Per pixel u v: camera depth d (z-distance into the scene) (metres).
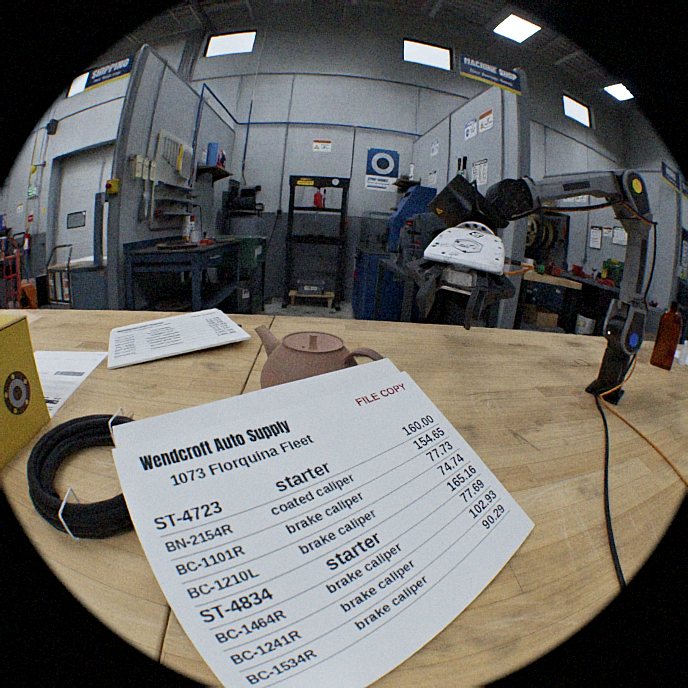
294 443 0.238
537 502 0.271
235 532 0.171
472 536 0.217
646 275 2.513
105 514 0.182
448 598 0.170
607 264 2.931
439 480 0.253
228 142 3.717
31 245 3.940
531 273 1.992
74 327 0.644
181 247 1.860
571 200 3.763
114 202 1.606
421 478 0.249
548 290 3.693
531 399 0.495
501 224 0.461
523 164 1.725
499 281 0.383
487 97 1.974
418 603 0.164
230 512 0.180
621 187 0.390
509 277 1.981
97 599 0.124
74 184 3.998
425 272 0.400
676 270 2.034
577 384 0.557
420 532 0.210
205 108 2.645
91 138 3.544
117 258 1.735
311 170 4.203
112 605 0.126
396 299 3.188
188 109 2.266
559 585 0.168
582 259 3.638
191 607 0.122
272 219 4.381
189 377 0.486
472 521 0.228
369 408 0.291
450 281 0.408
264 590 0.148
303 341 0.399
